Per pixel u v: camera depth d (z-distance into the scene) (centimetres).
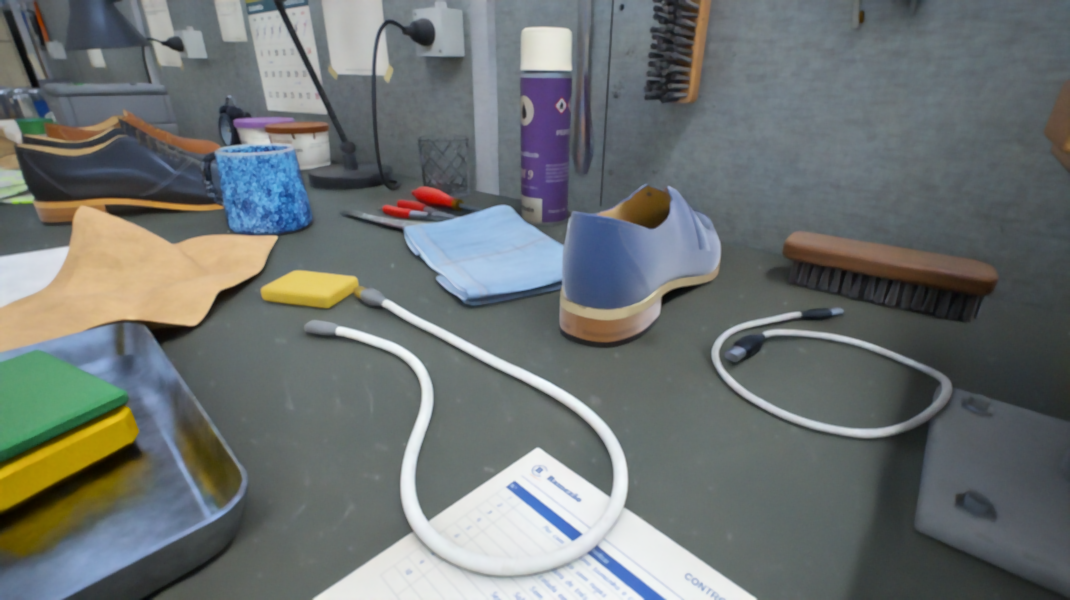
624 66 69.5
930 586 21.1
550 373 35.6
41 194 64.5
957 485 24.7
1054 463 26.2
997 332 42.2
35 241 60.4
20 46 358.0
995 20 46.0
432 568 21.5
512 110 84.2
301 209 64.5
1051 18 43.8
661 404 32.4
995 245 51.1
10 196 76.9
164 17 158.6
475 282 47.2
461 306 45.4
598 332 38.4
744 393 32.8
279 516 24.0
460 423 30.4
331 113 87.5
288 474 26.5
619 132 73.2
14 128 167.0
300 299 44.5
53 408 24.8
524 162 66.9
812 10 54.2
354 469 26.8
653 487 26.0
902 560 22.2
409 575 21.2
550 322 42.8
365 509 24.4
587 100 73.9
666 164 70.3
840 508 24.9
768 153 61.6
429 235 59.5
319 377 34.7
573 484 26.0
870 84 53.2
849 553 22.5
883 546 22.9
